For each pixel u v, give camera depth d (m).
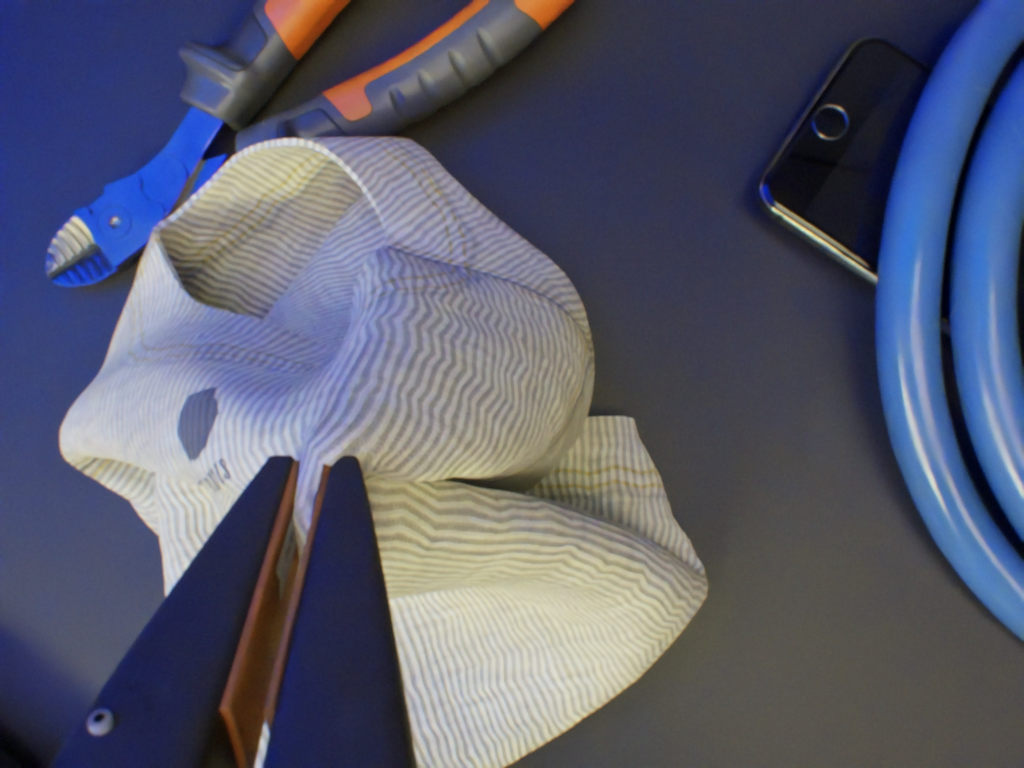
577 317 0.239
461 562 0.176
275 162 0.257
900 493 0.279
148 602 0.277
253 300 0.282
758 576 0.277
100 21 0.294
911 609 0.276
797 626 0.275
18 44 0.293
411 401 0.156
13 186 0.289
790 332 0.283
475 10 0.265
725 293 0.285
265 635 0.119
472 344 0.183
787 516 0.278
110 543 0.278
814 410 0.281
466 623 0.259
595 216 0.287
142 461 0.196
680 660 0.275
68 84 0.292
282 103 0.291
